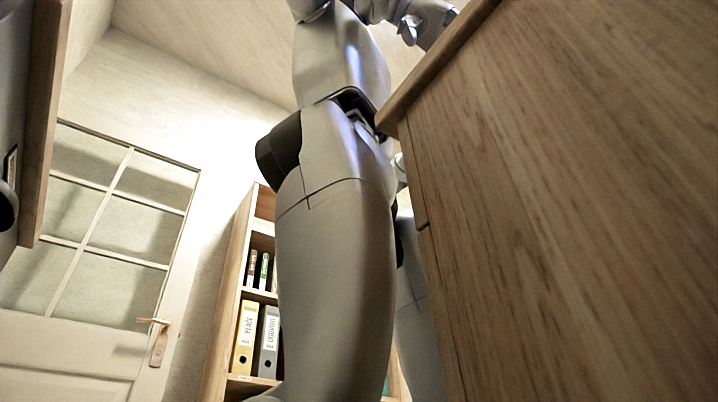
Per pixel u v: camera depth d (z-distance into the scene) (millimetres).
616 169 241
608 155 249
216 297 2037
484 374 270
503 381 256
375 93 662
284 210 355
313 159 370
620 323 210
